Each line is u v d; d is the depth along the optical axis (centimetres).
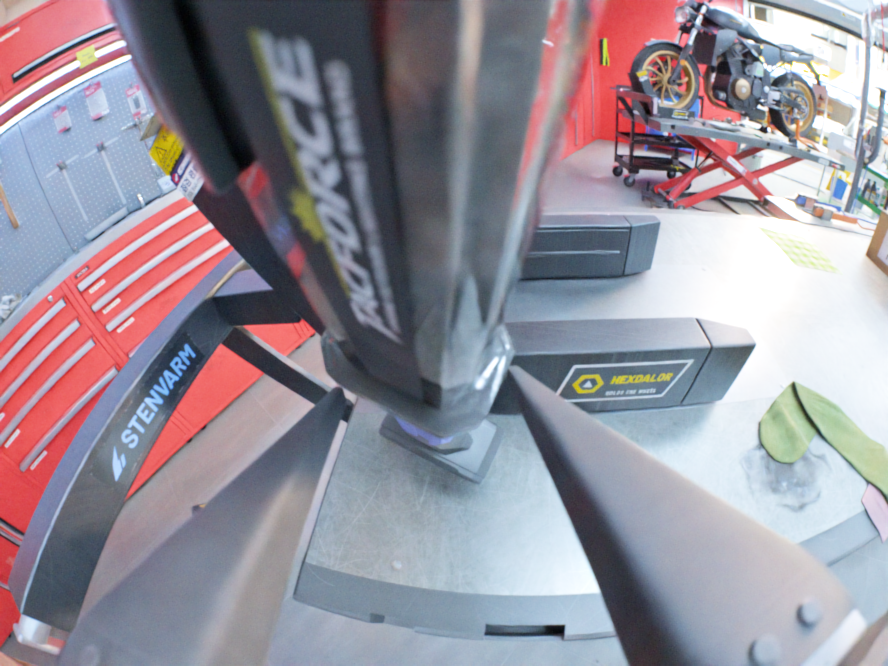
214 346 27.6
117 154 88.5
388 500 27.9
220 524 5.2
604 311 42.2
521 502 25.8
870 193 105.2
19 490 48.8
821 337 28.9
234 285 27.8
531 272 48.6
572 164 342.3
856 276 35.2
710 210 219.0
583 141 394.4
